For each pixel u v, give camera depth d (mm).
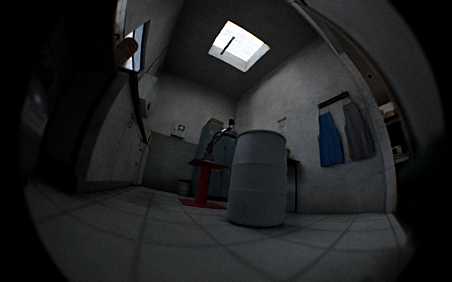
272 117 2592
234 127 3983
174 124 2944
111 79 504
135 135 1351
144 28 1067
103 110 517
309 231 618
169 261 240
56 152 269
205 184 1775
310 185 1509
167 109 3060
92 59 355
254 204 810
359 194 900
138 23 798
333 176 1262
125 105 772
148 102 2127
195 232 549
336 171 1245
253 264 293
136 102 945
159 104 2968
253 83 3504
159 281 142
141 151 1899
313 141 1655
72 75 312
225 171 3065
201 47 2502
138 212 596
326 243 381
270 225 767
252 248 426
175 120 3116
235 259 325
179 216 803
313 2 295
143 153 2086
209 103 3778
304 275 194
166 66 3034
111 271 93
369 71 1813
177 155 2947
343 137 1256
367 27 94
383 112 2030
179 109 3238
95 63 393
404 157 1139
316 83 1767
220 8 1561
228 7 1536
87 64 370
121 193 919
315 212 1304
